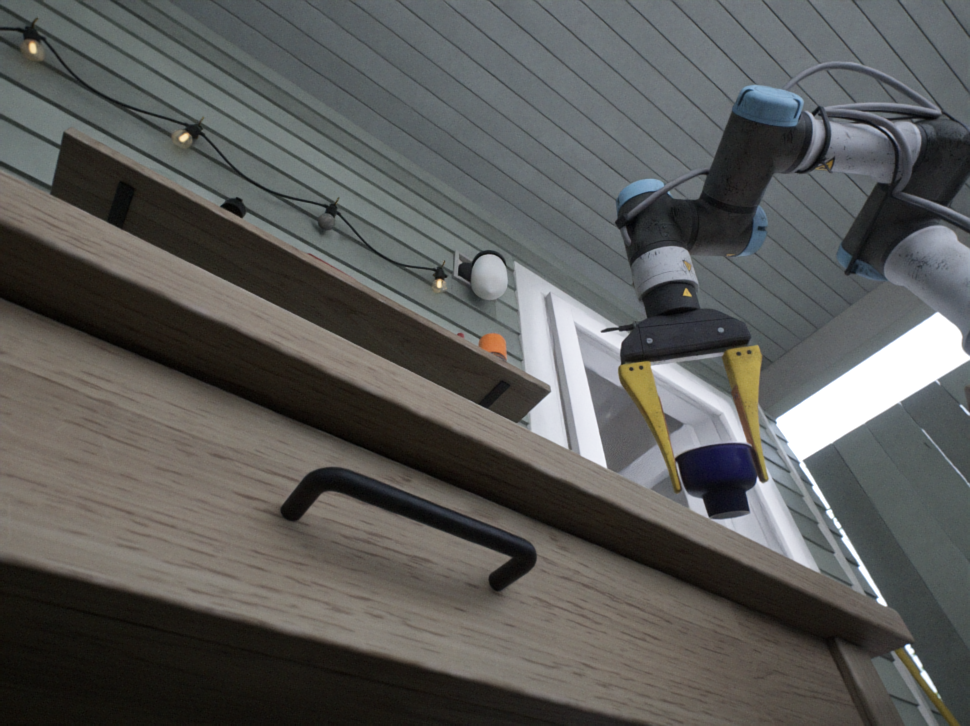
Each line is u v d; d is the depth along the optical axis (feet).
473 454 0.961
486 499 1.023
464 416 0.957
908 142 1.830
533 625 0.893
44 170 2.975
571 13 5.381
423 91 5.821
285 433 0.850
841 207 6.733
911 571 5.906
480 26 5.442
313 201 4.429
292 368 0.828
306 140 5.008
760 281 7.408
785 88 1.960
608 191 6.563
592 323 5.966
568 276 6.858
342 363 0.860
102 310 0.755
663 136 6.155
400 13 5.362
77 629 0.658
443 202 6.017
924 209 1.802
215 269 2.852
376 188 5.291
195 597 0.629
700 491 1.564
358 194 4.951
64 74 3.605
